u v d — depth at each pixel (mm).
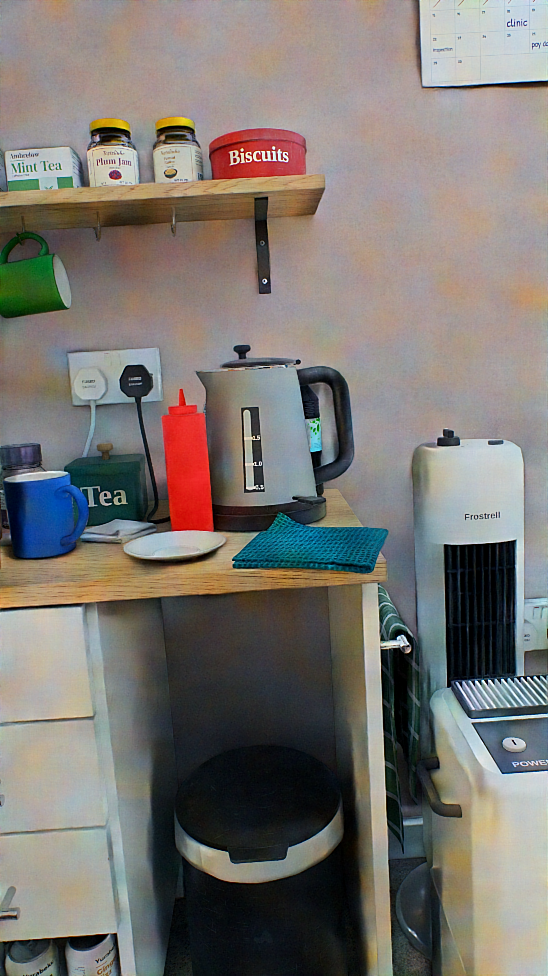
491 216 1157
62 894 809
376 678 797
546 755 752
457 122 1131
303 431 955
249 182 977
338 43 1107
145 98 1112
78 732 776
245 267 1159
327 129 1127
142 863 929
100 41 1096
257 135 979
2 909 768
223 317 1171
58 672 764
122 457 1059
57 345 1171
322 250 1158
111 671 825
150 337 1174
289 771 995
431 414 1208
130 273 1156
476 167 1143
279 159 992
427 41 1102
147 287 1160
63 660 762
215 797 955
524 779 719
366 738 822
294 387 942
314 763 1032
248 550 793
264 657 1273
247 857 871
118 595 749
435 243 1161
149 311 1166
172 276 1158
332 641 1209
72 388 1152
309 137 1128
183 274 1158
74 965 916
